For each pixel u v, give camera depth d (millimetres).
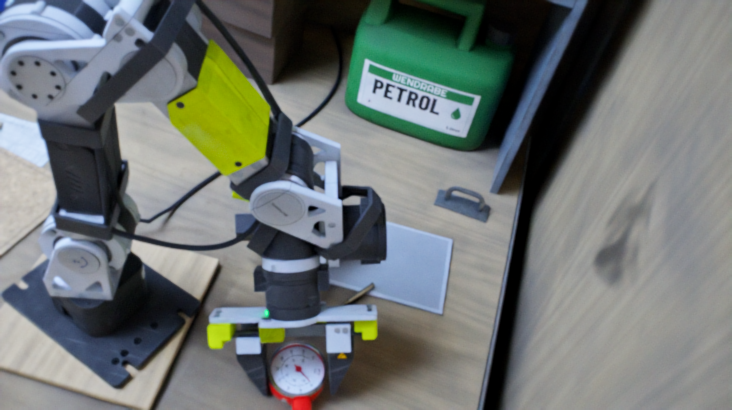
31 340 577
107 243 504
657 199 436
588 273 538
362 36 855
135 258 590
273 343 630
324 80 1006
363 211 514
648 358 359
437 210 818
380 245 518
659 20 591
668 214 406
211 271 673
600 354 439
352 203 802
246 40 923
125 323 598
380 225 517
